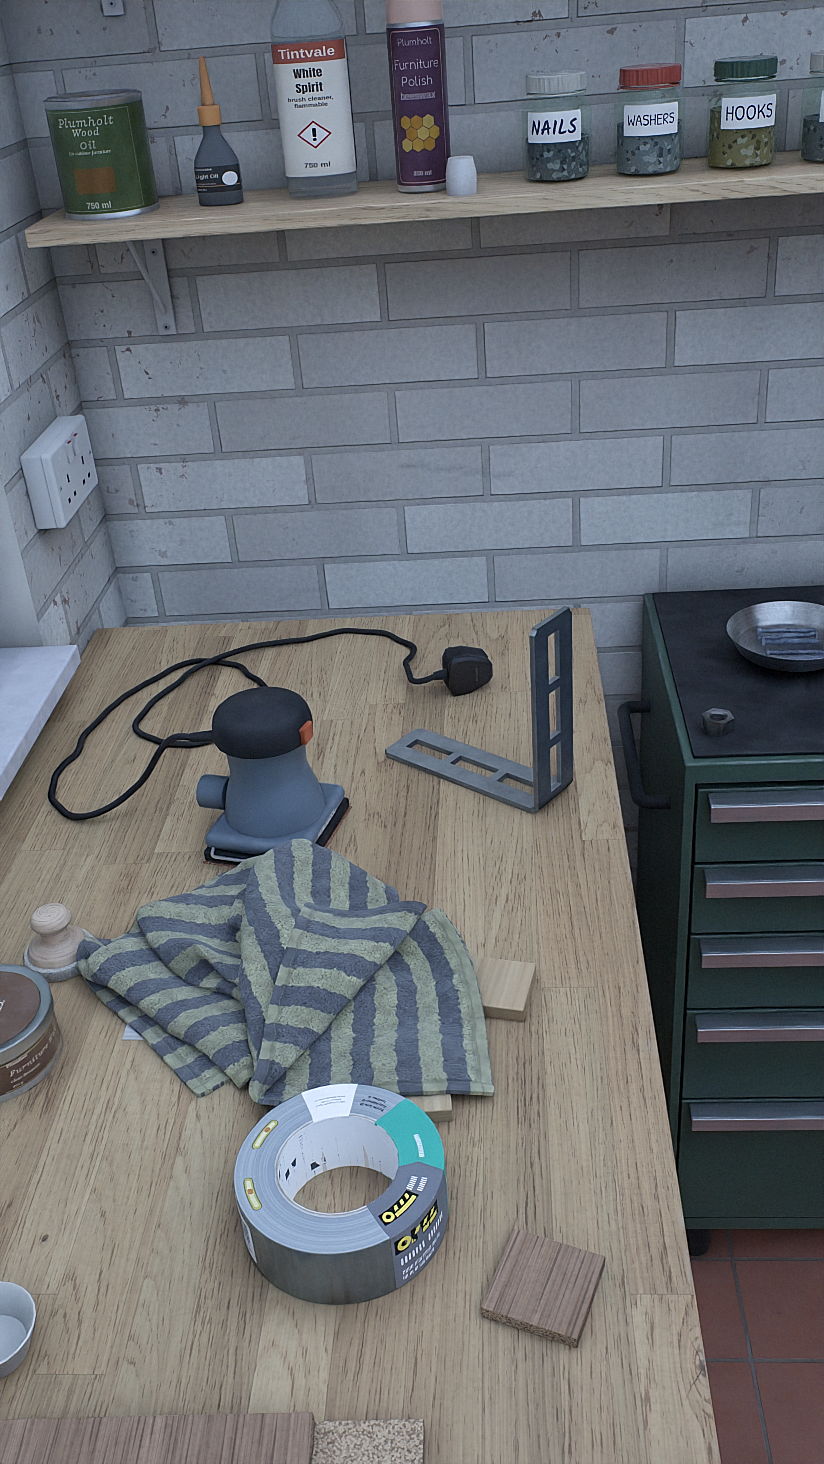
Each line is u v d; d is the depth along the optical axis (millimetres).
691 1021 1520
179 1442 690
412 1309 768
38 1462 687
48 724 1413
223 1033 954
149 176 1359
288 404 1585
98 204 1340
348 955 976
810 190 1268
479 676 1391
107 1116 917
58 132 1316
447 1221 818
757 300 1490
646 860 1775
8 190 1384
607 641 1732
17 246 1404
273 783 1130
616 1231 804
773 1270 1756
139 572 1717
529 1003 983
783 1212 1687
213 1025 960
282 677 1466
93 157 1316
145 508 1668
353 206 1301
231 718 1112
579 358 1536
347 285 1507
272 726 1098
